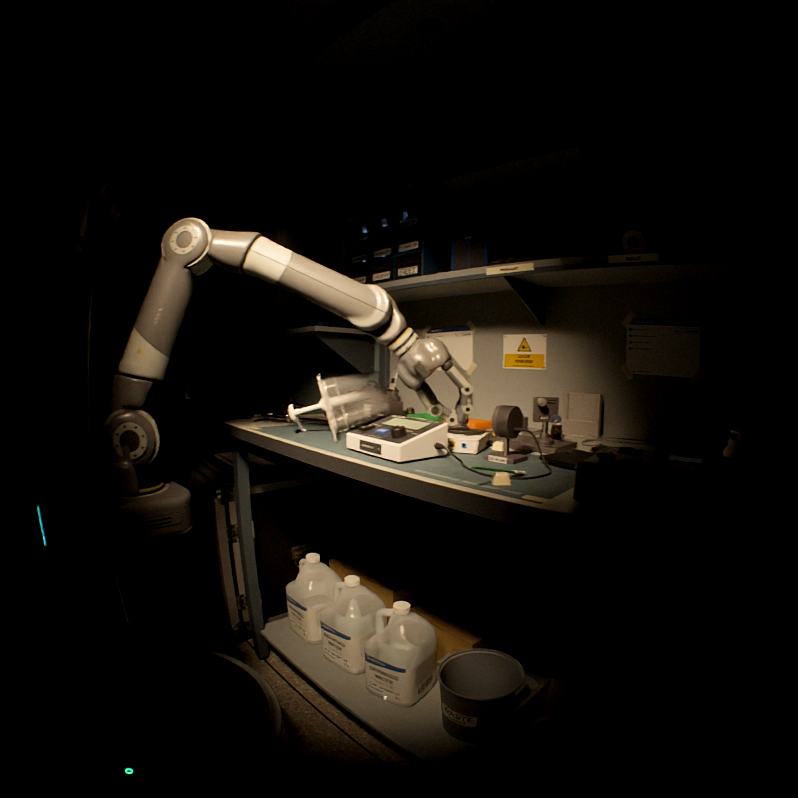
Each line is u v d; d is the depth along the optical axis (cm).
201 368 339.5
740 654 45.6
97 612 55.6
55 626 116.1
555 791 62.5
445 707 88.3
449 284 126.9
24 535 185.1
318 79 164.0
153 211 352.5
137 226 395.5
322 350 209.9
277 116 195.7
